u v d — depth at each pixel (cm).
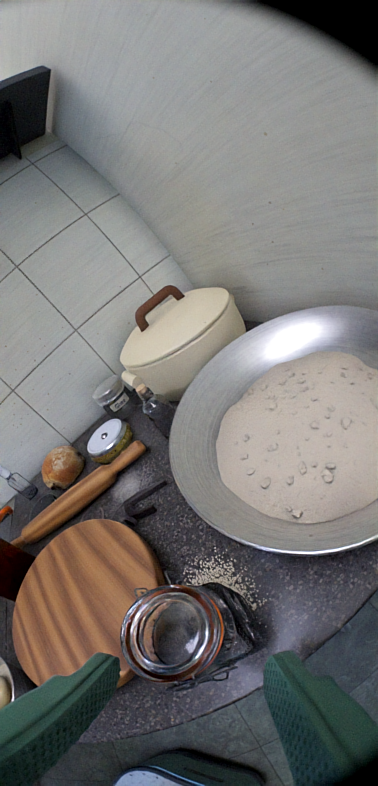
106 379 55.8
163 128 20.5
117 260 50.3
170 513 28.8
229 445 28.0
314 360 25.5
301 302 31.1
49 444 61.5
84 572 24.9
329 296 25.0
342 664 24.6
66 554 29.0
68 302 51.3
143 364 39.8
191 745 27.8
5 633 28.1
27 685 16.7
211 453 28.8
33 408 57.5
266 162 15.9
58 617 21.6
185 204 34.2
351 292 20.8
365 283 17.6
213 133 16.8
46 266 47.3
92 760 31.1
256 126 11.9
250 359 33.0
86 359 56.7
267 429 24.3
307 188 14.9
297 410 22.0
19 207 40.6
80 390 58.9
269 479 21.1
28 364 53.8
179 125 18.5
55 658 17.2
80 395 59.3
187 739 30.9
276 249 27.4
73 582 24.7
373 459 13.4
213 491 23.2
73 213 44.0
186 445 28.8
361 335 19.4
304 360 27.4
